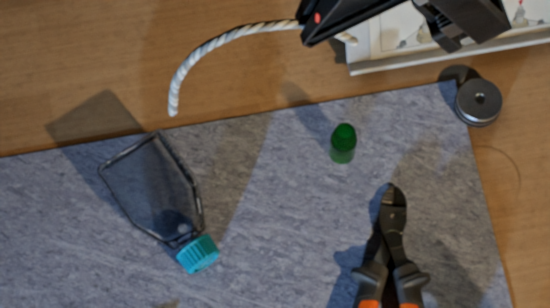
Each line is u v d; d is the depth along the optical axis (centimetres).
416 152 122.8
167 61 125.4
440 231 120.4
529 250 120.1
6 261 119.0
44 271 118.7
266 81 124.9
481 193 121.6
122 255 119.3
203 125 123.3
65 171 121.7
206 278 118.7
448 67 125.6
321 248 119.8
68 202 120.8
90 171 121.7
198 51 78.3
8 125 123.2
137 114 123.7
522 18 124.3
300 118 123.7
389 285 118.8
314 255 119.5
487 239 120.2
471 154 122.8
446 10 68.8
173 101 84.1
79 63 125.2
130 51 125.7
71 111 123.7
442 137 123.3
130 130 123.2
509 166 122.6
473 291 118.7
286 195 121.3
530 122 124.0
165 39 126.1
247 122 123.5
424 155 122.7
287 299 118.2
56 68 125.0
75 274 118.7
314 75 125.2
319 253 119.6
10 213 120.4
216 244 119.7
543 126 123.9
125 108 123.9
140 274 118.8
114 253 119.3
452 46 72.4
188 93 124.4
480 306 118.3
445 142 123.1
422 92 124.6
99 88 124.5
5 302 117.8
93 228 120.0
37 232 119.9
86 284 118.4
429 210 121.0
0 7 126.9
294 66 125.4
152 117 123.6
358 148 122.8
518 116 124.2
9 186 121.2
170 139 122.8
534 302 118.6
